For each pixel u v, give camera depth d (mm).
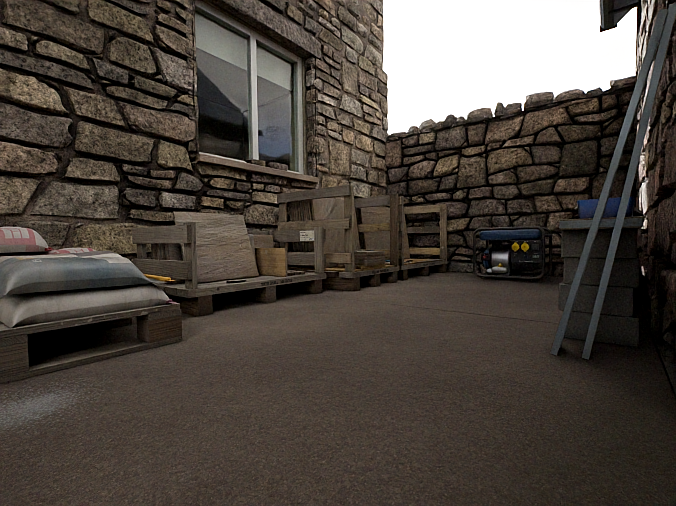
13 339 944
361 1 4068
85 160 1958
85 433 681
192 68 2444
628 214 1186
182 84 2392
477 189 3849
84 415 753
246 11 2801
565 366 1007
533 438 645
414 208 4203
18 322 958
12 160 1720
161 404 800
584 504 484
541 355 1104
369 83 4204
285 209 2946
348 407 774
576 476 541
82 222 1974
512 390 851
